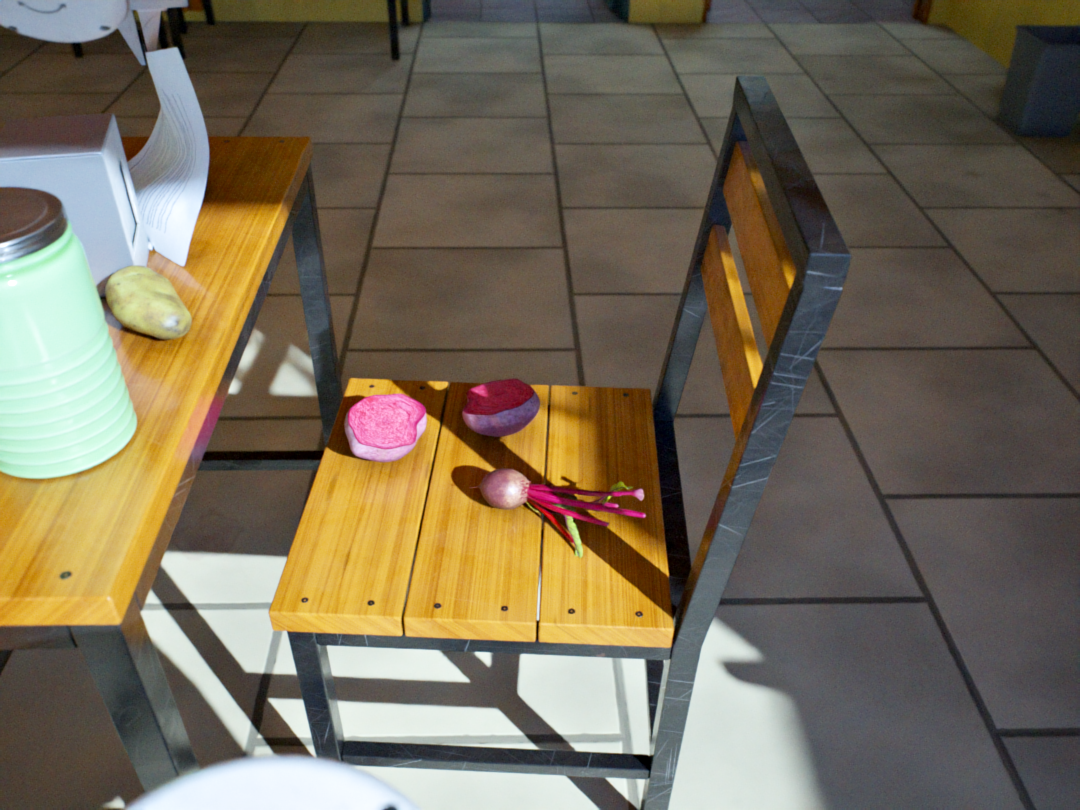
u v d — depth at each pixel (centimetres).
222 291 89.8
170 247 94.3
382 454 106.8
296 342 212.0
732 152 99.3
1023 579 156.0
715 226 104.1
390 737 131.1
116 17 60.4
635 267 241.7
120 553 62.0
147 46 90.7
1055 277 239.4
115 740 130.4
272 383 199.1
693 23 429.0
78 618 60.1
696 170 292.7
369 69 370.9
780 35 414.5
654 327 218.4
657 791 110.1
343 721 133.1
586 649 94.2
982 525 166.3
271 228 101.0
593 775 109.1
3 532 63.5
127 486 67.3
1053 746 130.9
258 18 424.9
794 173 76.6
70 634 61.9
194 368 79.3
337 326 217.6
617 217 265.3
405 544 99.8
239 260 94.8
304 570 96.7
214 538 162.1
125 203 90.4
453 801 123.6
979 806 123.6
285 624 93.2
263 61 378.0
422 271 239.0
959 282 236.9
